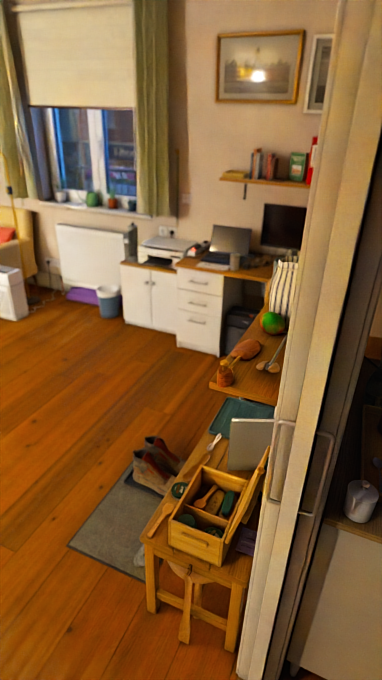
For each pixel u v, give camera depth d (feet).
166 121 10.483
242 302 12.221
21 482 7.188
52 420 8.643
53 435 8.246
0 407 8.970
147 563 4.901
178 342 11.413
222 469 5.569
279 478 3.219
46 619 5.269
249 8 9.066
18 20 11.229
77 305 13.761
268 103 9.639
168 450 7.379
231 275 9.760
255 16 9.085
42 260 14.681
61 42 11.007
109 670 4.807
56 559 5.976
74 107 11.607
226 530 4.287
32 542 6.199
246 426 5.197
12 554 6.024
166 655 4.956
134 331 12.246
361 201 2.015
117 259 12.864
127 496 6.958
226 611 5.415
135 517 6.602
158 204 11.365
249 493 3.949
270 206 10.194
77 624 5.228
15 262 13.326
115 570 5.857
